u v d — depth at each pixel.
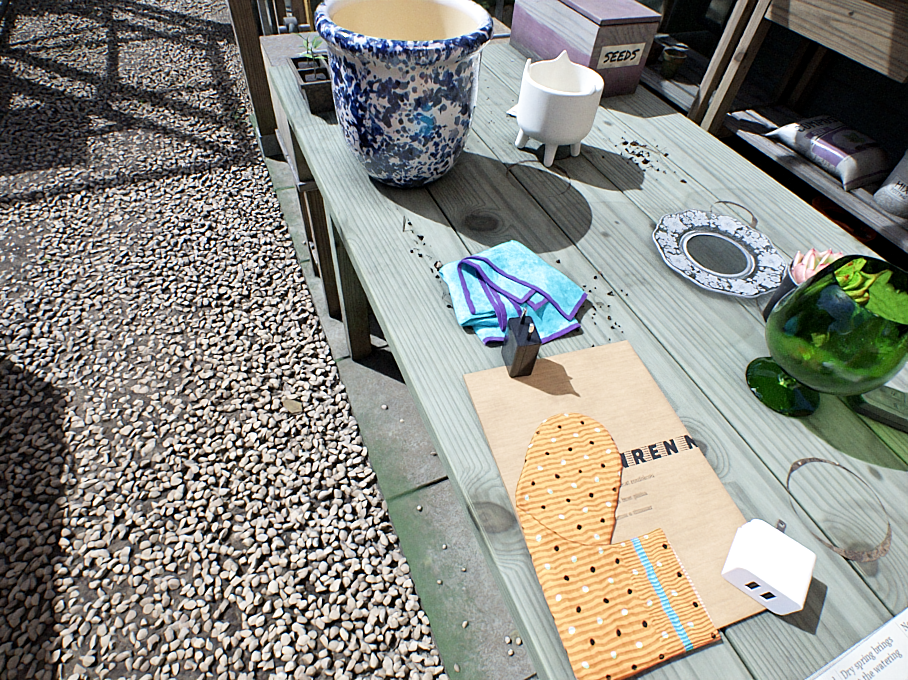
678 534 0.371
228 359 1.373
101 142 2.016
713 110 1.964
